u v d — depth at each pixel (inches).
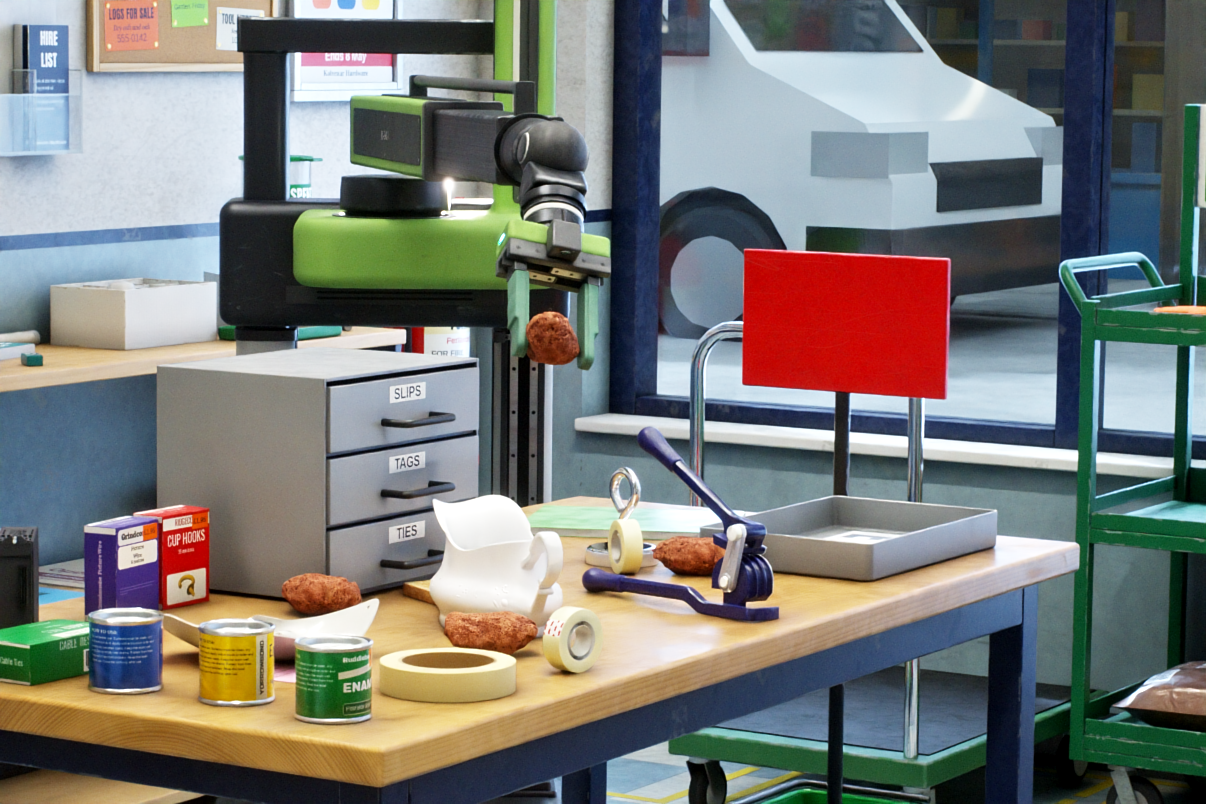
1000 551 141.39
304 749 102.29
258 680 106.90
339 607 122.48
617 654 116.63
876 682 238.84
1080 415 219.35
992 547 142.49
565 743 111.88
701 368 219.16
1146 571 238.31
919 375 149.49
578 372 261.59
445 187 171.93
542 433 181.58
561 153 140.16
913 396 149.76
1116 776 221.61
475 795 107.46
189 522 125.27
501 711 106.54
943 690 236.19
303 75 243.96
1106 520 219.18
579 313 137.65
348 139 249.99
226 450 127.33
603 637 119.91
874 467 248.85
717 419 260.11
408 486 129.49
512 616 115.62
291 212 178.02
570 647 112.74
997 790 143.74
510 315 136.37
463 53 179.20
